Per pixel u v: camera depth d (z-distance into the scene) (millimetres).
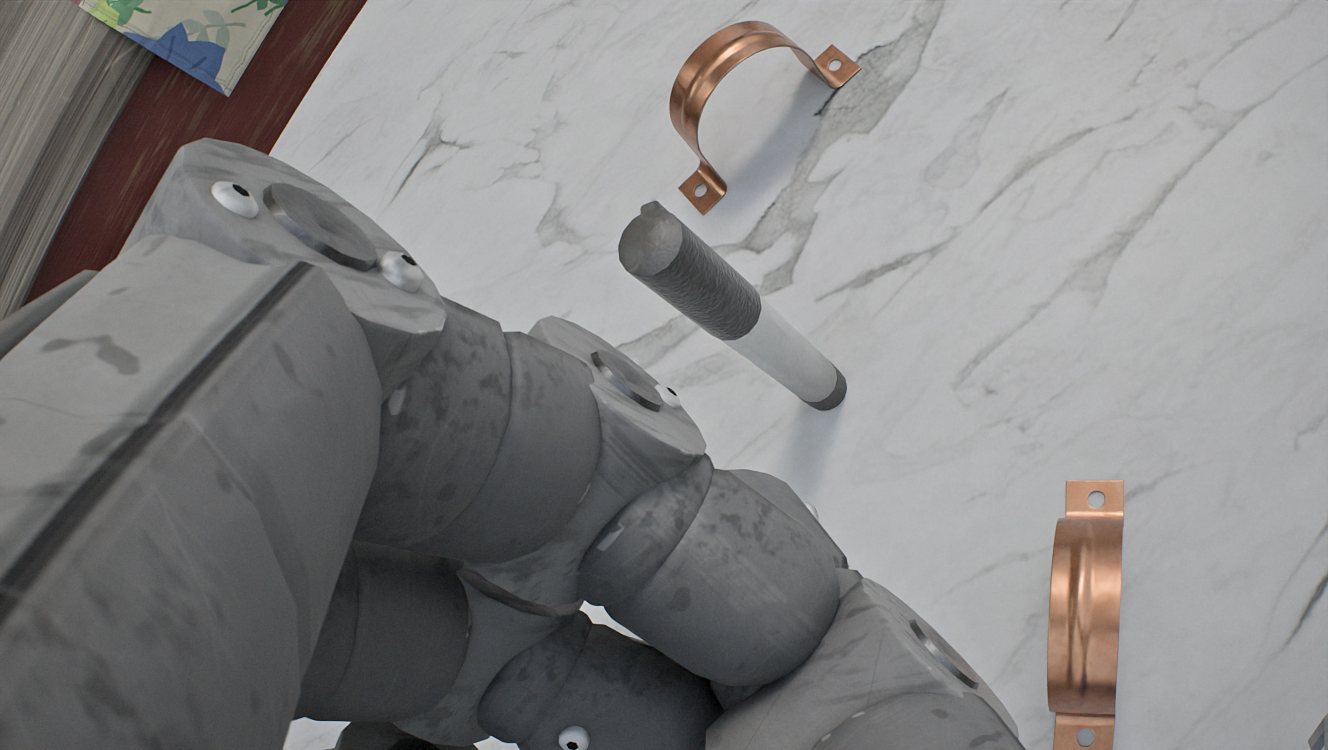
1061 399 299
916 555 308
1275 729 242
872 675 66
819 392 316
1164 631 266
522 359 56
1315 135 277
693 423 73
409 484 50
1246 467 266
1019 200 322
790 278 354
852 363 335
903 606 78
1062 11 331
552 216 414
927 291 329
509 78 451
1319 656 241
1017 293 314
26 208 502
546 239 412
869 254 343
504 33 463
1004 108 333
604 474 63
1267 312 273
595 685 75
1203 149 295
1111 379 293
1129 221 302
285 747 410
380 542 54
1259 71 291
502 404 54
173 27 520
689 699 78
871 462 323
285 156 523
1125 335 294
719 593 66
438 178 455
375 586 65
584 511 64
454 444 51
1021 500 297
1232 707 250
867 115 357
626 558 65
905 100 352
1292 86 284
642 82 412
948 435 313
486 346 54
